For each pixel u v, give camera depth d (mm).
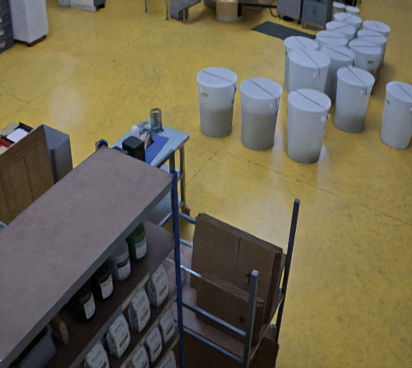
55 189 1857
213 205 4833
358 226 4589
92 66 7579
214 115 5665
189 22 9272
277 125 6099
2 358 1233
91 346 1674
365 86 5582
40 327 1366
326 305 3825
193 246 2718
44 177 4240
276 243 4408
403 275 4059
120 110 6383
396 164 5454
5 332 1307
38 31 8416
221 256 2626
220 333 2578
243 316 2450
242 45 8296
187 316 2668
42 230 1667
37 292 1439
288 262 2665
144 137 4034
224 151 5607
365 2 11136
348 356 3423
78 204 1786
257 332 2462
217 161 5444
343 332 3603
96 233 1662
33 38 8354
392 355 3399
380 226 4586
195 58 7795
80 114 6307
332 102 6606
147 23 9242
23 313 1369
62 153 4454
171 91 6827
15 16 8202
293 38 6769
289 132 5380
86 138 5823
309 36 8777
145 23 9244
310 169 5343
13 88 7025
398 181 5185
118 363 1945
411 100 5341
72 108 6446
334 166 5396
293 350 3488
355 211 4769
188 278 2894
